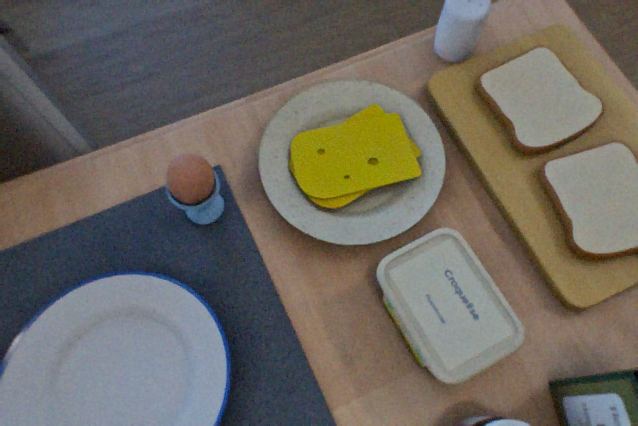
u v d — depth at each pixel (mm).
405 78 601
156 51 1525
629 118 566
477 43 620
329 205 522
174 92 1475
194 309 480
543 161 546
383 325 497
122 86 1480
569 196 517
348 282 512
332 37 1554
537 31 607
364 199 539
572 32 607
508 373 483
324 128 553
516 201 529
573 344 493
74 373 470
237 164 558
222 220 531
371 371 481
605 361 488
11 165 687
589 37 624
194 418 448
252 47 1536
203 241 522
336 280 512
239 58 1521
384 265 461
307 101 568
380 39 1553
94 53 1519
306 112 565
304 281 512
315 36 1554
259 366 479
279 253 522
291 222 513
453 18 551
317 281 512
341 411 469
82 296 483
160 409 460
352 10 1591
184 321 479
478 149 550
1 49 561
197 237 524
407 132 559
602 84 581
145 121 1440
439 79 582
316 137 549
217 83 1489
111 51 1522
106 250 518
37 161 710
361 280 513
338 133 551
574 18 634
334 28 1566
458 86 579
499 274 517
